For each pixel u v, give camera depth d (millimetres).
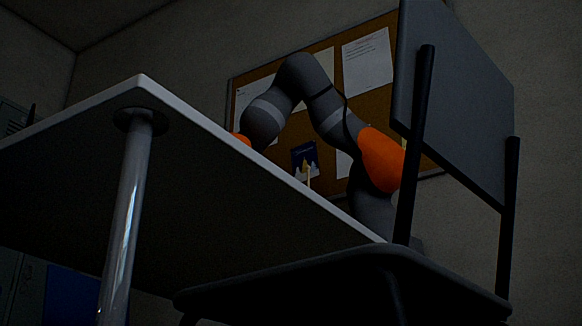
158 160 1029
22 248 1444
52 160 1033
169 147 988
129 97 857
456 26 873
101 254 1478
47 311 1852
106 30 3663
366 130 1839
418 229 1905
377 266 640
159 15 3456
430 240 1865
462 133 830
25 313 2597
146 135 887
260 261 1515
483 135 890
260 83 2647
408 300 799
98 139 966
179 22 3293
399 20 755
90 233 1349
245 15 2956
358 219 1775
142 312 2486
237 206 1204
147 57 3335
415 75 745
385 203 1836
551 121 1799
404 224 669
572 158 1716
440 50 816
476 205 1825
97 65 3640
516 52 1971
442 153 771
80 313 1966
